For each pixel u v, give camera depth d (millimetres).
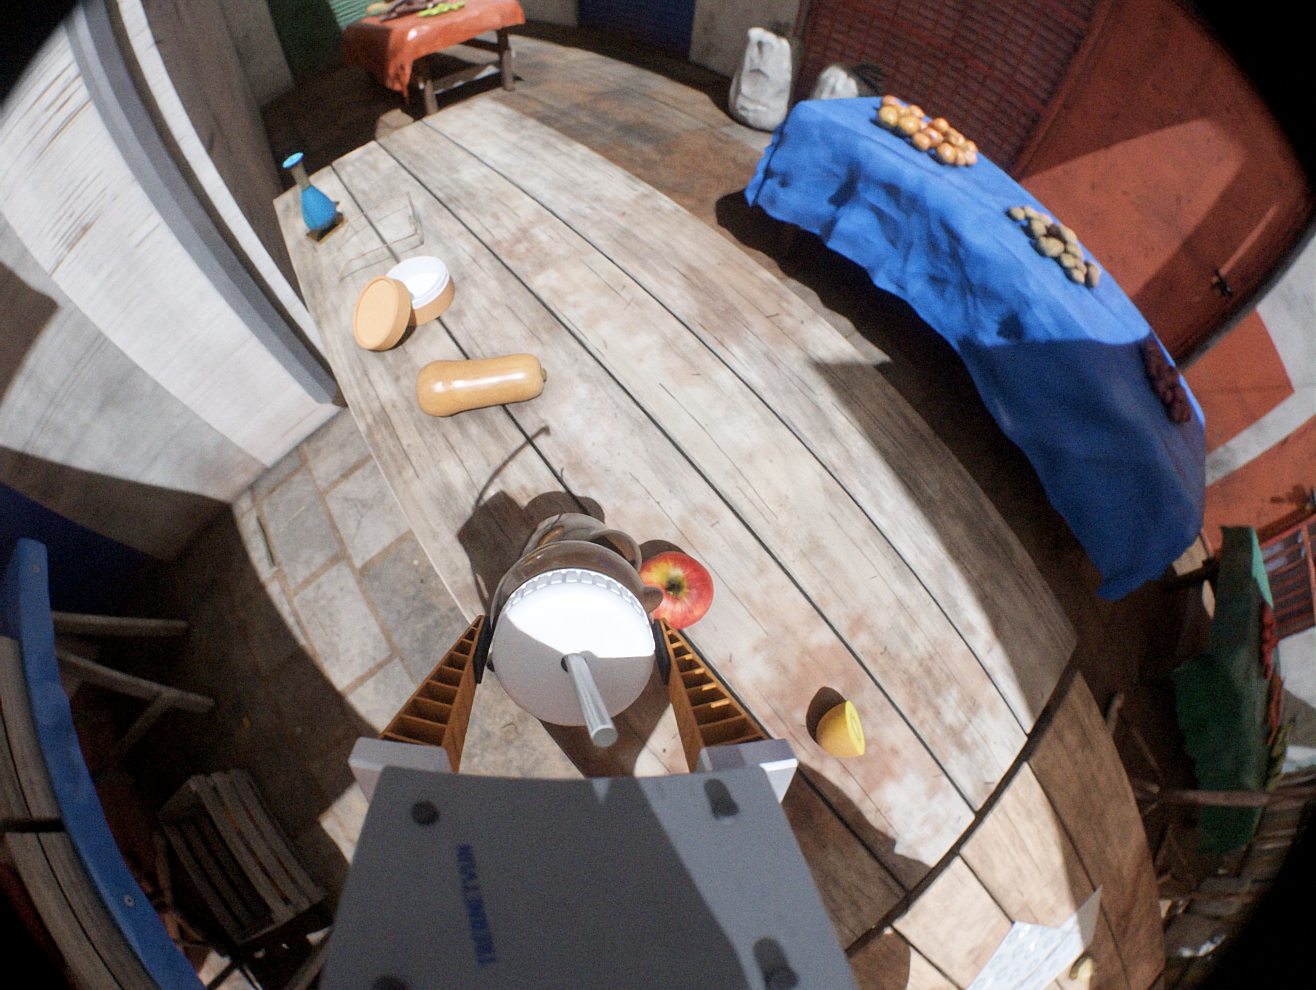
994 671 386
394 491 432
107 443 663
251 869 629
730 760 119
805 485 451
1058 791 352
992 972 250
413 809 81
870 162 996
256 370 974
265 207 979
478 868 72
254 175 975
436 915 59
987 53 1103
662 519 433
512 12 1626
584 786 97
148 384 699
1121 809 321
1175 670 796
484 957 52
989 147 1552
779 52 1556
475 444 453
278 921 569
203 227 538
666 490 443
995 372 1094
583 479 444
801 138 1112
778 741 126
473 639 184
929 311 1174
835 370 504
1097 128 866
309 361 1036
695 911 66
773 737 369
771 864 76
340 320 510
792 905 66
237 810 750
